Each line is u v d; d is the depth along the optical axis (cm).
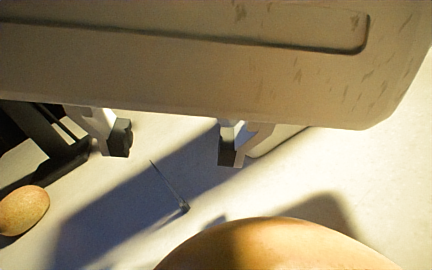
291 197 18.1
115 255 21.5
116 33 10.3
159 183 26.6
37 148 58.3
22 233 31.5
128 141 17.2
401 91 11.6
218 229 10.8
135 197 26.6
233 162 16.7
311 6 9.4
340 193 16.7
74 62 11.2
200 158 26.7
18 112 39.0
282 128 22.2
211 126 30.6
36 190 32.4
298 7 9.6
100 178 33.2
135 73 11.4
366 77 11.2
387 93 11.7
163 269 10.3
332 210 16.1
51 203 34.1
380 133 18.9
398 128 18.5
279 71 11.1
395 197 14.9
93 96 12.3
